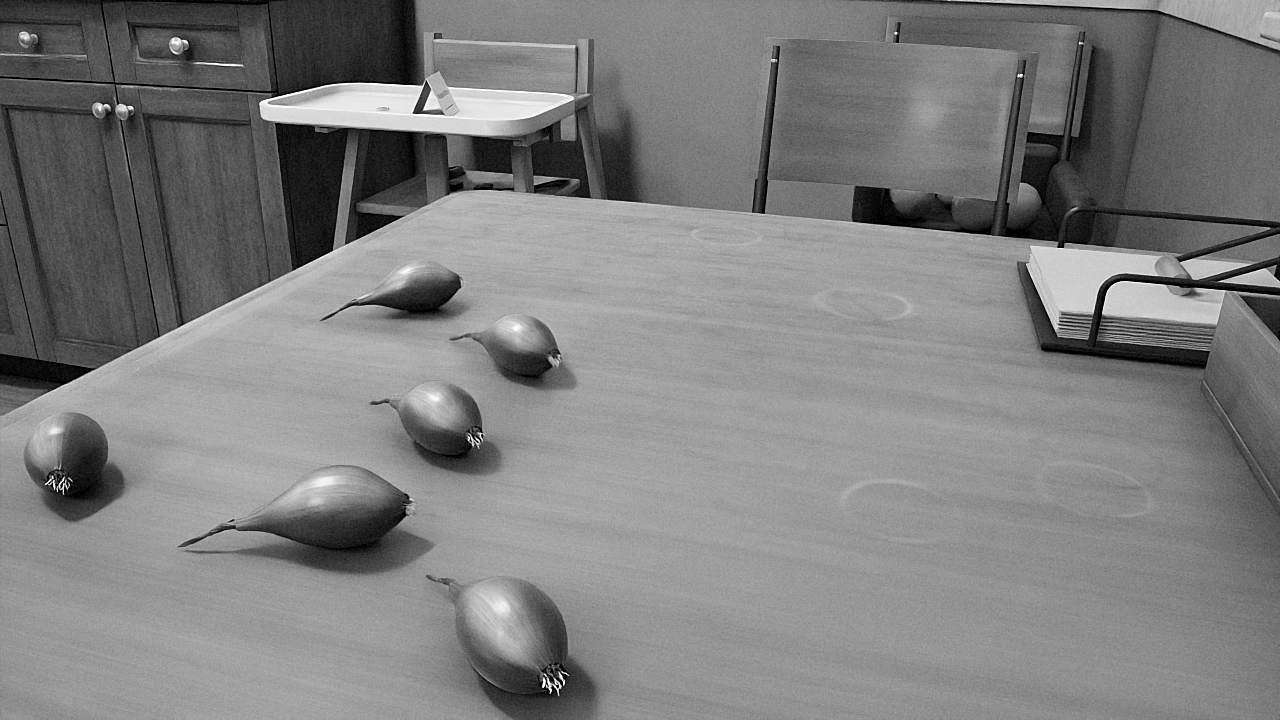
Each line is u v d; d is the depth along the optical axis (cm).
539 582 39.7
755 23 199.0
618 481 47.2
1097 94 186.2
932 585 39.9
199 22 177.9
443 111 161.1
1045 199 171.1
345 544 40.5
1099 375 59.8
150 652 35.3
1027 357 62.2
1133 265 72.6
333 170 200.9
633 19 205.5
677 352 61.9
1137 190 179.4
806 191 208.7
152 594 38.4
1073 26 179.6
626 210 93.7
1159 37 176.4
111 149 193.8
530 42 213.5
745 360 61.0
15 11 188.2
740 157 210.0
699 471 48.2
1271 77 112.8
